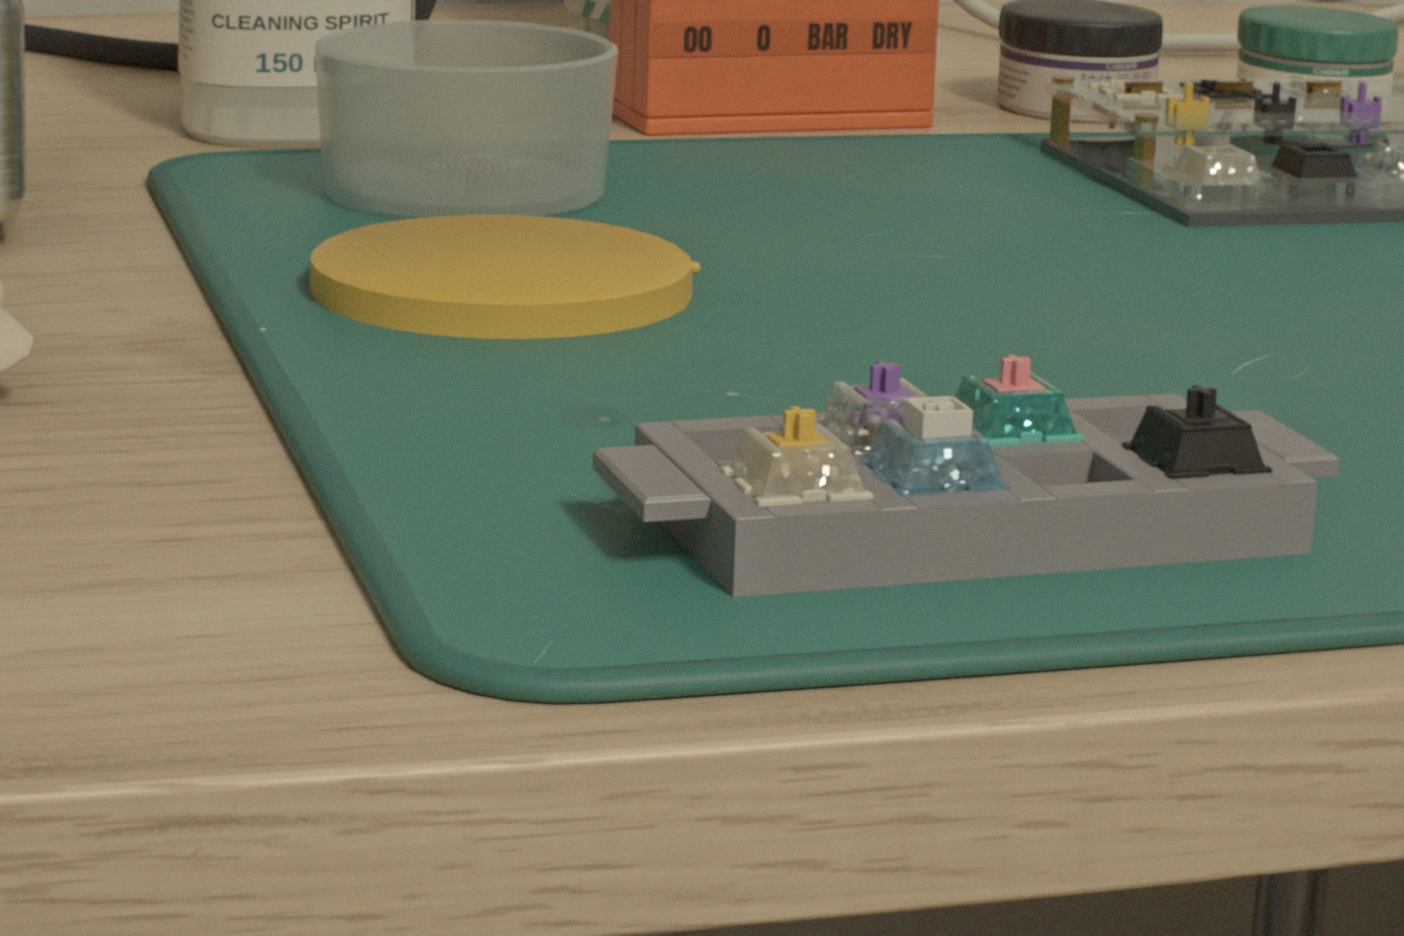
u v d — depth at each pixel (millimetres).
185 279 572
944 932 1045
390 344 521
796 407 417
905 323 546
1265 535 429
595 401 492
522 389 498
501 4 894
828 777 372
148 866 352
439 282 536
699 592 408
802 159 679
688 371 511
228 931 357
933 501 414
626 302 534
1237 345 540
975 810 378
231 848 354
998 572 418
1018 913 1050
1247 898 1074
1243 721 385
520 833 363
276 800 353
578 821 364
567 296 529
